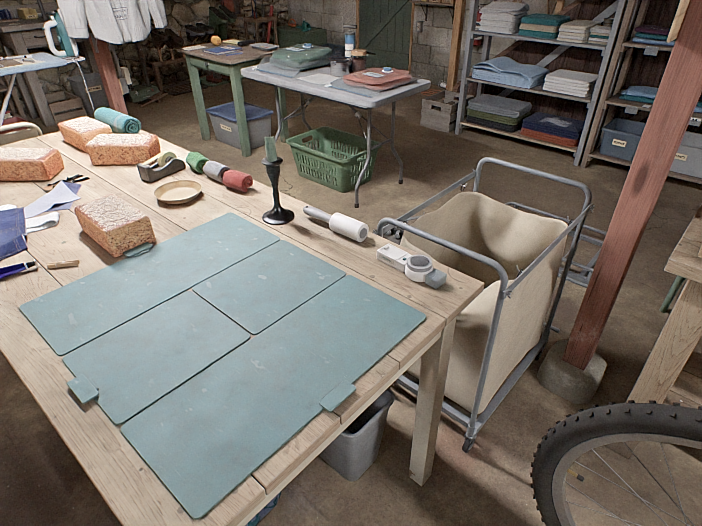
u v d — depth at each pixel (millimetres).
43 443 1688
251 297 1063
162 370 886
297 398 831
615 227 1475
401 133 4296
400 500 1510
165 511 673
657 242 2757
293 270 1148
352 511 1482
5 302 1061
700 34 1137
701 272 1152
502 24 3624
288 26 6572
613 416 819
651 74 3424
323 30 6337
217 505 679
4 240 1268
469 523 1449
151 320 1002
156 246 1241
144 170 1549
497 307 1262
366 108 2718
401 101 5120
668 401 1603
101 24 2979
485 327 1418
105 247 1215
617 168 3627
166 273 1141
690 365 1735
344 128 4417
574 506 1490
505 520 1456
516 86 3727
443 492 1530
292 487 1547
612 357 2012
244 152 3835
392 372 896
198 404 821
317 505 1498
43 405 826
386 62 6002
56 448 1671
